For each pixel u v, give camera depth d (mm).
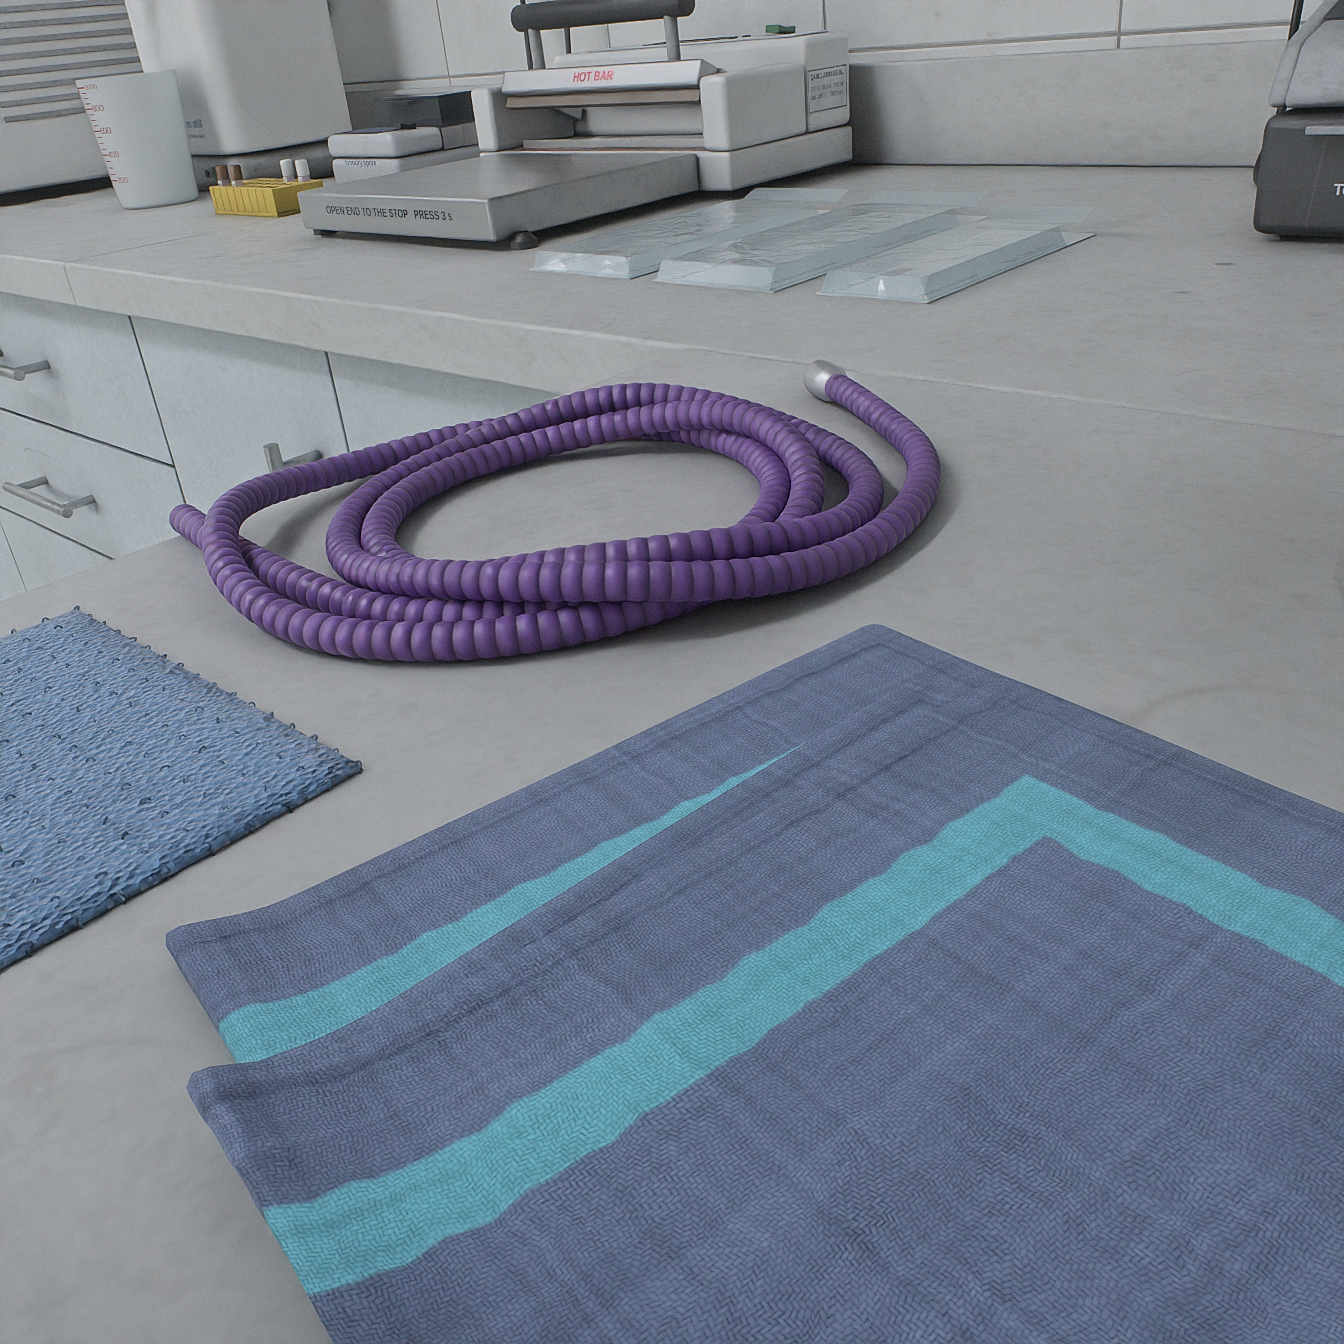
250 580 369
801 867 240
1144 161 1022
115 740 316
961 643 324
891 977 211
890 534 371
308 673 344
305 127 1530
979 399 508
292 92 1506
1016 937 217
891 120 1162
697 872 242
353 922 241
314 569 412
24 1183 195
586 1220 174
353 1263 167
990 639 325
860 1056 196
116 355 1170
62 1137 203
